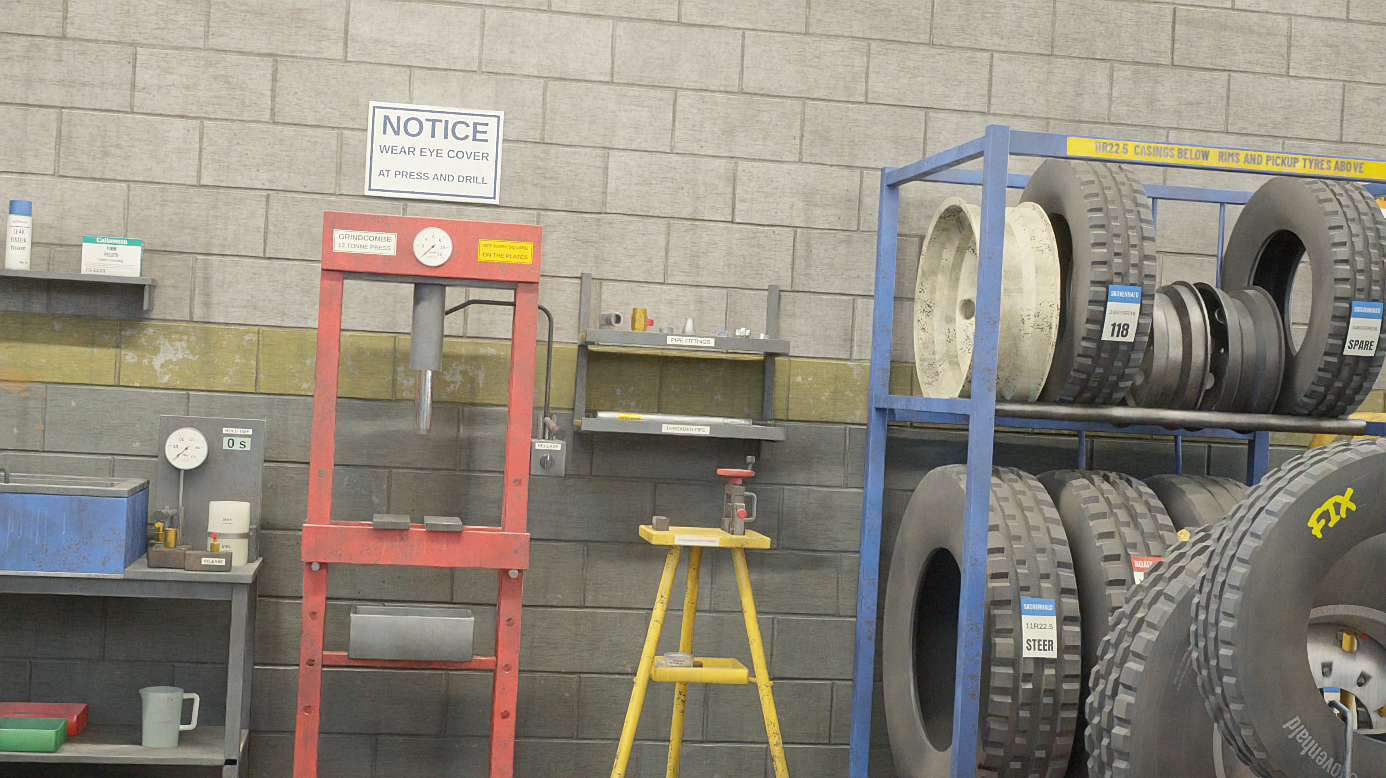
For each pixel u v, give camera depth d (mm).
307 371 5464
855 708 5648
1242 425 5148
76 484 5213
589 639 5613
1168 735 4036
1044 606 4728
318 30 5463
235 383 5430
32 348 5334
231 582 4887
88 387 5363
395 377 5512
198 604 5418
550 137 5580
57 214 5343
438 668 5537
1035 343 4955
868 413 5683
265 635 5451
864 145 5744
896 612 5531
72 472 5355
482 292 5549
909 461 5777
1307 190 5174
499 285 5138
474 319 5546
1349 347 5025
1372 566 4115
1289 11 5978
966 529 4684
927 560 5355
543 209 5580
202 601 5420
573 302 5596
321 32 5465
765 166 5691
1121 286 4884
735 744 5694
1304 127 5989
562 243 5588
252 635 5297
